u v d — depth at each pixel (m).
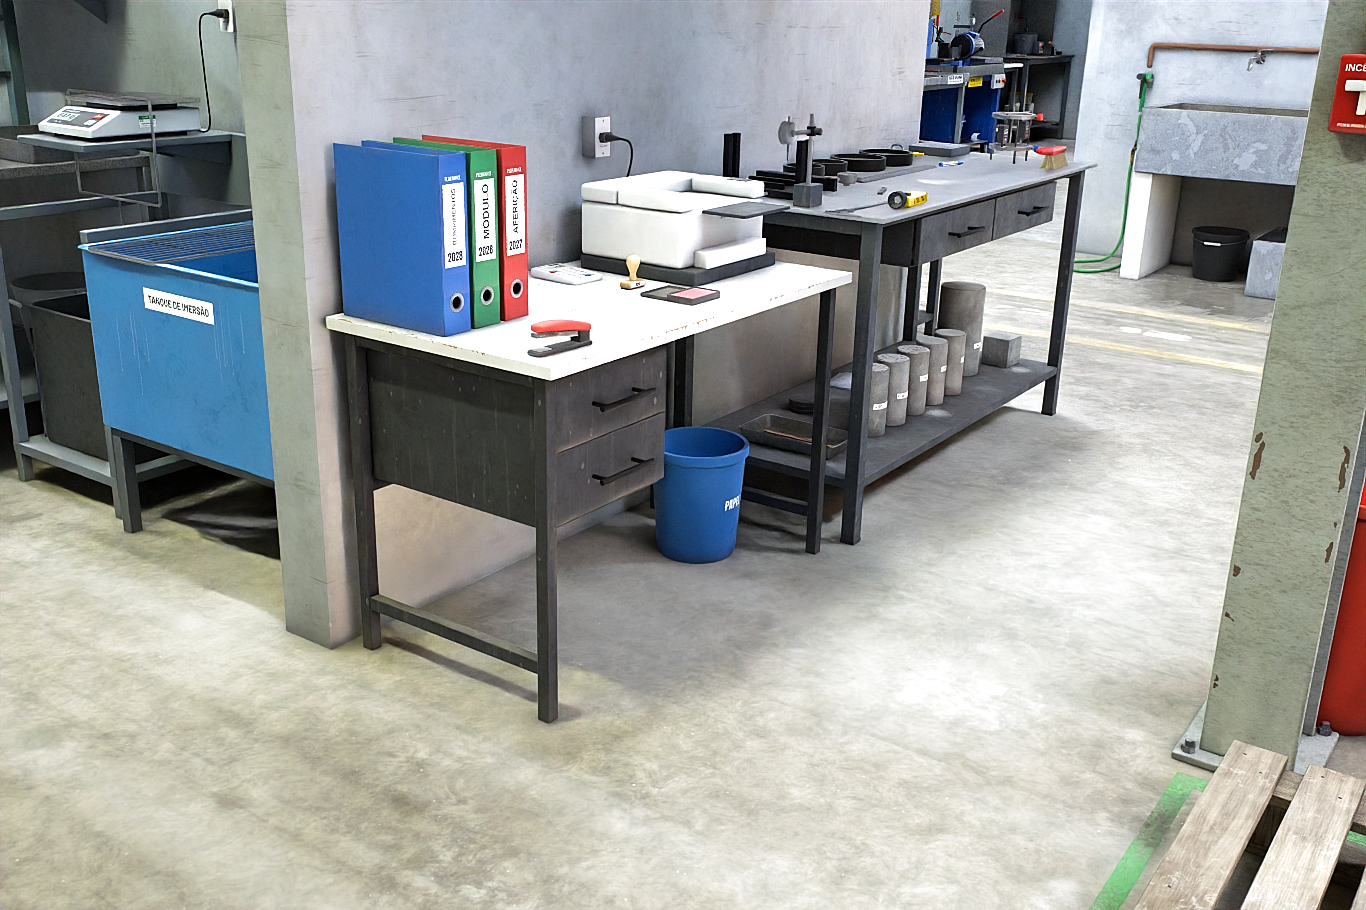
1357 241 2.222
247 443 3.091
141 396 3.293
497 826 2.336
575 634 3.035
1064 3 13.719
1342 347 2.276
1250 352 5.647
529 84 3.086
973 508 3.846
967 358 4.490
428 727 2.641
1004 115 4.306
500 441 2.583
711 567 3.406
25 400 3.908
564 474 2.546
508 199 2.641
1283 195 7.085
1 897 2.133
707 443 3.539
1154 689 2.861
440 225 2.503
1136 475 4.149
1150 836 2.358
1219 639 2.527
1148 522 3.777
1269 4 6.898
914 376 4.035
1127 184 7.444
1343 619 2.616
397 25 2.729
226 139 3.749
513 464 2.579
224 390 3.090
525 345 2.531
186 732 2.605
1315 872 2.039
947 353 4.242
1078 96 13.872
